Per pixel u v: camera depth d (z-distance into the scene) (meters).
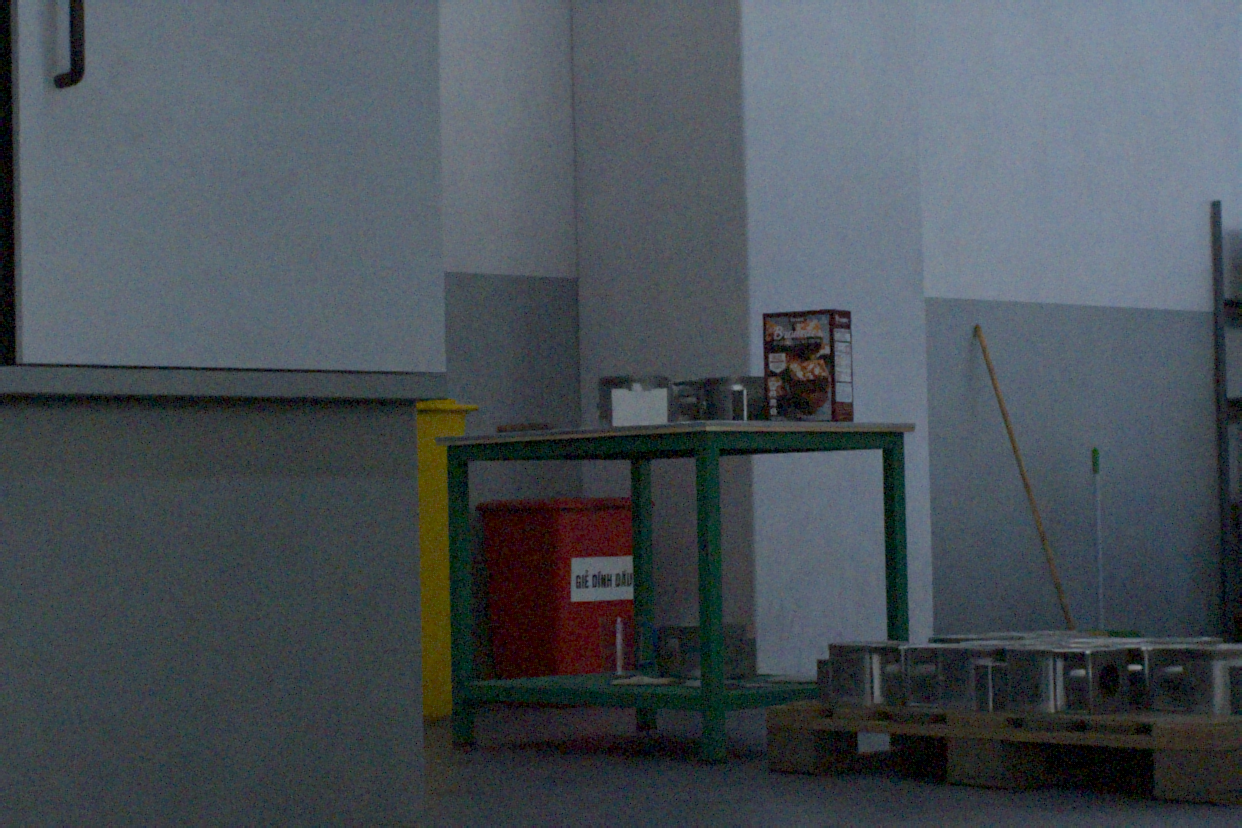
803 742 6.098
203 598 3.886
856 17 8.947
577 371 9.169
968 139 10.483
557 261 9.132
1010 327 10.595
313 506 4.014
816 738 6.084
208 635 3.888
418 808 4.114
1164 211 11.243
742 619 8.586
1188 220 11.343
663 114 8.871
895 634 6.806
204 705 3.879
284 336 3.909
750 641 7.009
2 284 3.667
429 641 8.003
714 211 8.692
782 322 6.933
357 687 4.051
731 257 8.634
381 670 4.081
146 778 3.814
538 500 8.465
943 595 10.286
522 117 9.061
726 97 8.656
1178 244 11.293
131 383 3.737
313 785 3.994
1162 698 5.720
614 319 9.039
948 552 10.314
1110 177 11.026
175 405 3.869
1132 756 5.964
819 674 6.151
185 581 3.868
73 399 3.764
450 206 8.851
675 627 7.087
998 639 6.237
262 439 3.961
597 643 8.522
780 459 8.640
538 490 9.039
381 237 4.027
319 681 4.008
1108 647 5.791
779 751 6.153
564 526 8.432
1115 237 11.031
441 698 8.031
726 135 8.655
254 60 3.895
